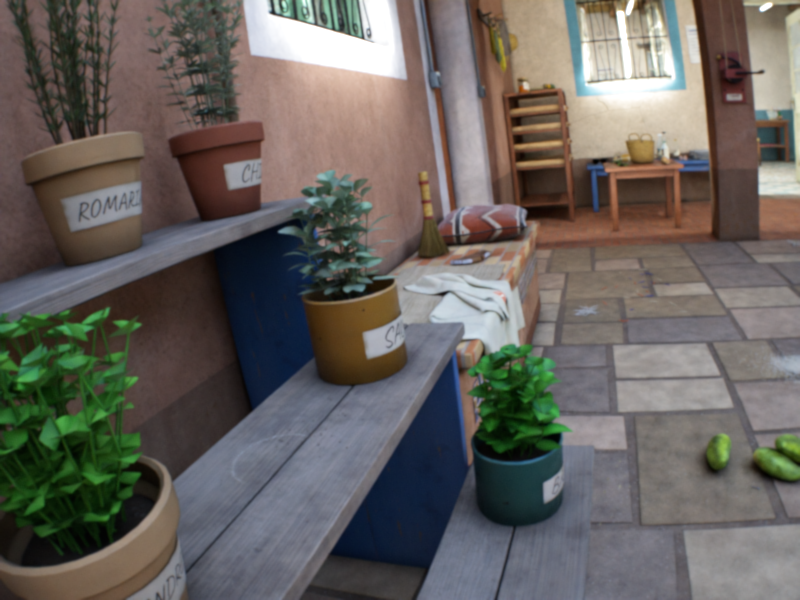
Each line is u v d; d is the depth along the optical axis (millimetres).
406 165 2117
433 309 1417
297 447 628
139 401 838
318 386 784
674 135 4936
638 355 1963
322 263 783
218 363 1038
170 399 907
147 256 567
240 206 828
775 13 7598
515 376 734
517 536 764
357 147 1689
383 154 1893
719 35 2969
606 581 980
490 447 841
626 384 1767
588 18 8818
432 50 3438
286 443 636
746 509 1065
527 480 757
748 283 2519
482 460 781
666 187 4339
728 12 2894
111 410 388
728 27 2929
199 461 615
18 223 630
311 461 590
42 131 659
